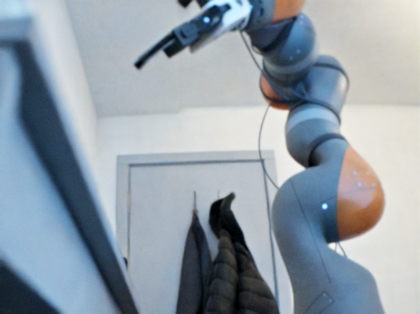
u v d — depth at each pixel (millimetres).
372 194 876
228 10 713
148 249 2474
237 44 2238
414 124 2570
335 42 2183
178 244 2467
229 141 2636
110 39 2171
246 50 2275
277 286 2329
